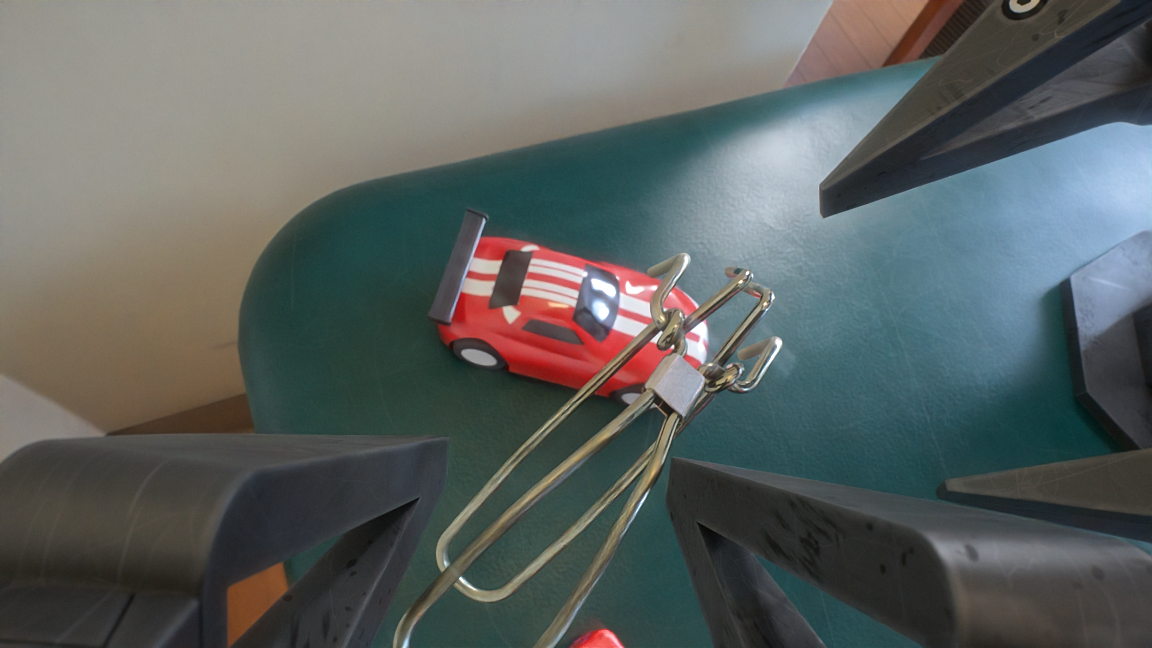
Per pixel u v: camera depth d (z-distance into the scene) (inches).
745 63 22.17
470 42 17.03
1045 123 4.70
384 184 16.65
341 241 15.41
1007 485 3.61
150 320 22.31
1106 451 15.75
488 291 13.55
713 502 4.15
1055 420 15.94
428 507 4.67
